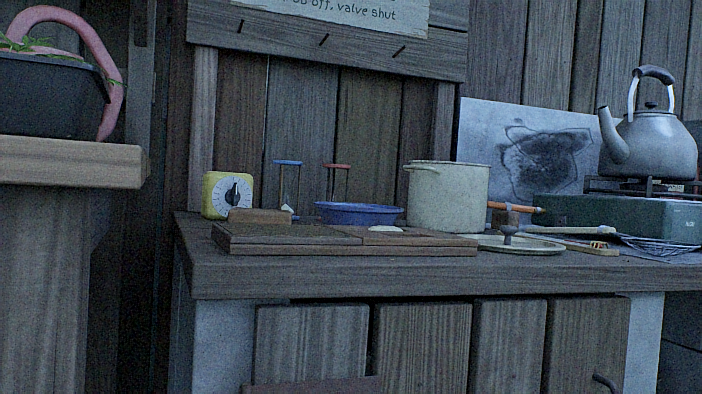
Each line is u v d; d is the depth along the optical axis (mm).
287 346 539
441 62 1207
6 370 361
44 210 362
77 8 1002
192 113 1041
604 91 1468
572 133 1371
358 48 1134
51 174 327
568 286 645
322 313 550
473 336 634
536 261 658
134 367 1080
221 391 544
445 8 1202
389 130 1246
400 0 1160
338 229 676
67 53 789
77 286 373
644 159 993
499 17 1332
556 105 1414
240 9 1042
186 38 1011
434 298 1184
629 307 703
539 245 805
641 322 748
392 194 1260
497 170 1297
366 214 804
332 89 1190
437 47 1201
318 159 1189
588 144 1393
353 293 545
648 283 693
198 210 1057
